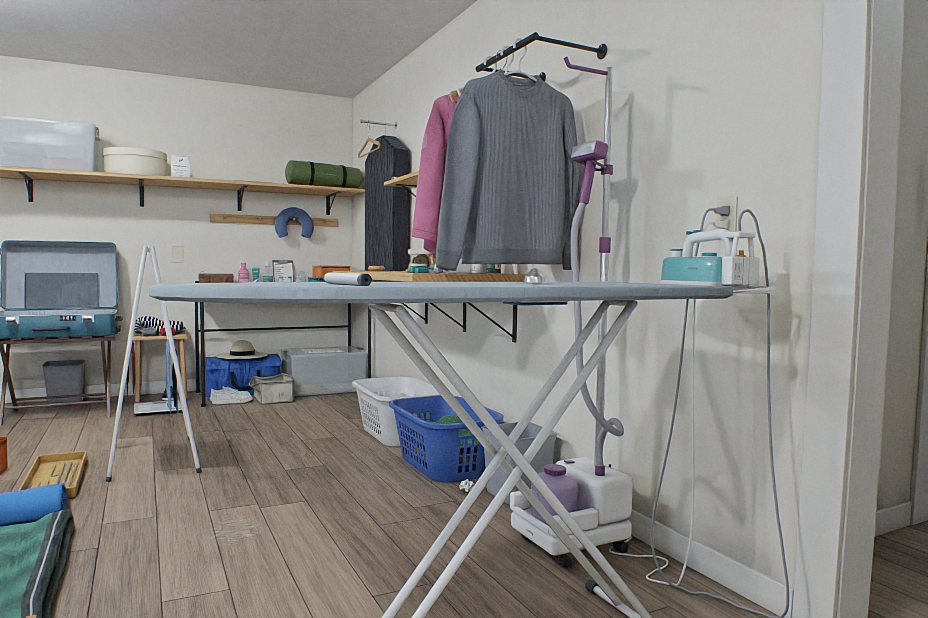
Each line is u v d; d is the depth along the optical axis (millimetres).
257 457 3032
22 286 4012
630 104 2163
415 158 3872
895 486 2227
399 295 1078
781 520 1672
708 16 1852
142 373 4452
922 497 2284
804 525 1593
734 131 1783
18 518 2149
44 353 4173
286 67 4214
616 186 2238
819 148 1537
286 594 1762
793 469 1639
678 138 1972
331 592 1778
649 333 2108
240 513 2339
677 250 1690
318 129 4886
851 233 1471
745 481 1774
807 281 1594
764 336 1711
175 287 1047
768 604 1696
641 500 2156
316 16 3342
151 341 4464
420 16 3332
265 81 4539
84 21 3398
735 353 1798
